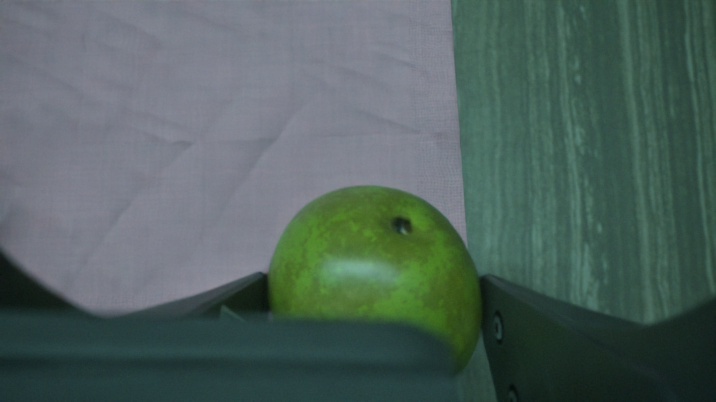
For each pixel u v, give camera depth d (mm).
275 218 262
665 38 268
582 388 85
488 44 272
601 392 78
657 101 263
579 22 272
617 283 249
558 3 274
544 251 253
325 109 270
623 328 81
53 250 265
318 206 143
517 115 265
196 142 270
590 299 248
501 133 264
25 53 285
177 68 278
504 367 129
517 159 261
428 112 267
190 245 262
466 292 134
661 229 252
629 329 72
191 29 282
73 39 284
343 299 128
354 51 275
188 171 268
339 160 265
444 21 275
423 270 129
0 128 278
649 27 269
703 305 57
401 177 262
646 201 254
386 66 272
